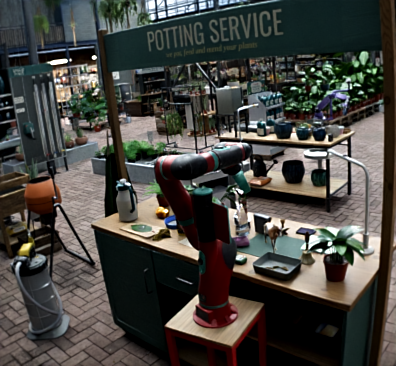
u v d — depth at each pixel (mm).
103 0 8453
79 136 9308
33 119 7680
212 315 1763
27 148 7658
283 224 2347
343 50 1646
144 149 7595
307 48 1753
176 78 11670
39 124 7791
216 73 11105
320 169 5303
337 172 6391
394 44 1499
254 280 1888
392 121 1584
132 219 2725
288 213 4989
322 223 4587
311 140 4836
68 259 4334
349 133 5027
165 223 2555
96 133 12925
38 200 3765
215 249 1721
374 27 1528
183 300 2630
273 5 1796
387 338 2590
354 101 10206
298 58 16399
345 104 4971
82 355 2770
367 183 1879
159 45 2340
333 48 1673
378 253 1948
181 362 2628
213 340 1668
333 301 1624
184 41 2207
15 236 4646
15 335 3028
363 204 4987
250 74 11643
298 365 2340
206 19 2067
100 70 16954
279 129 5003
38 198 3760
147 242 2383
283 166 5454
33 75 7551
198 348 2608
